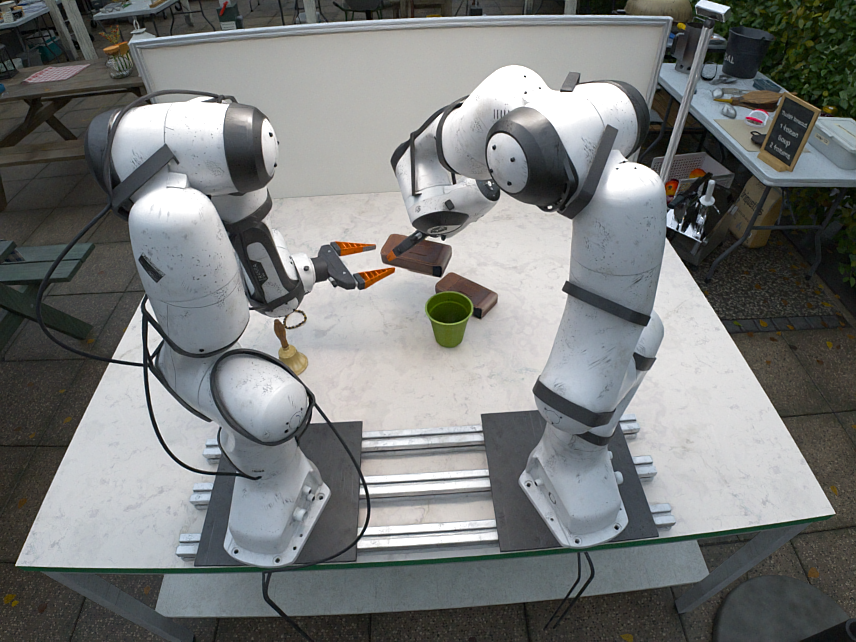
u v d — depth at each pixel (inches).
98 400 45.03
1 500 69.82
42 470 73.73
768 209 102.85
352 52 56.86
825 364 85.74
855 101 94.24
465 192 35.02
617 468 37.26
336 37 55.54
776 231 115.93
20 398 84.11
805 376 83.97
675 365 46.68
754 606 55.63
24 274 82.24
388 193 70.37
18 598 59.66
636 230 20.33
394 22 54.10
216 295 21.73
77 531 35.89
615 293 22.29
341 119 62.63
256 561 32.47
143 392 45.68
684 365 46.64
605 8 226.21
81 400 83.76
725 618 55.32
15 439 77.85
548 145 19.50
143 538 35.64
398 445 39.54
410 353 48.62
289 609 51.89
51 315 85.39
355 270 58.04
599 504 32.35
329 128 63.38
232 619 58.94
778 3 113.68
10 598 59.51
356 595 52.95
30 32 288.97
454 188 34.96
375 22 53.98
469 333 50.38
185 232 19.61
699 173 125.92
